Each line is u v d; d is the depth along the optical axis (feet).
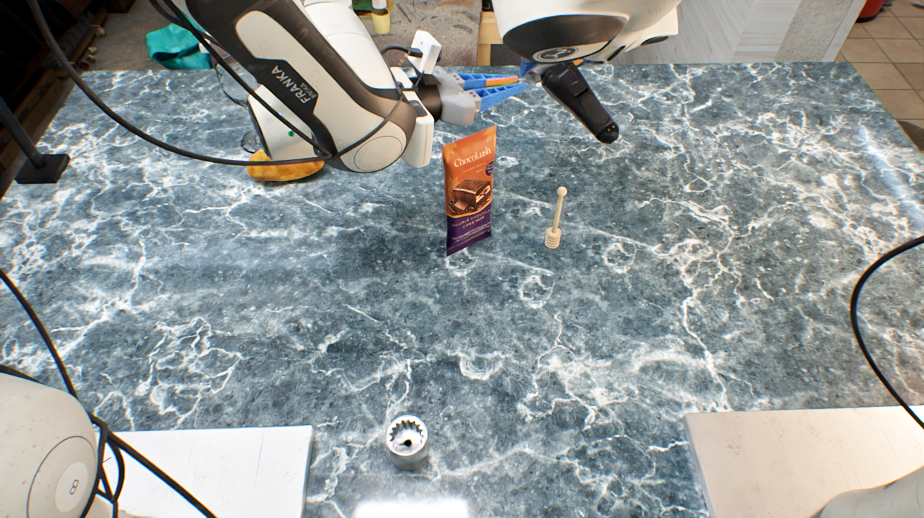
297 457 2.117
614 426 2.257
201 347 2.454
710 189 3.087
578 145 3.298
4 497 0.878
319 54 1.514
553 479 2.127
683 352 2.466
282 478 2.070
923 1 9.835
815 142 3.338
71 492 0.975
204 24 1.350
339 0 4.219
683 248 2.828
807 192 3.081
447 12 4.576
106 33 8.924
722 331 2.533
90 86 3.596
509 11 1.697
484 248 2.813
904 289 2.687
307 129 2.081
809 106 3.551
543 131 3.373
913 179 3.153
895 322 2.573
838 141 3.346
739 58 4.536
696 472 2.149
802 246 2.844
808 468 2.113
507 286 2.672
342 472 2.134
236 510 2.000
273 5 1.367
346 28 1.878
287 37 1.439
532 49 1.742
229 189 3.046
